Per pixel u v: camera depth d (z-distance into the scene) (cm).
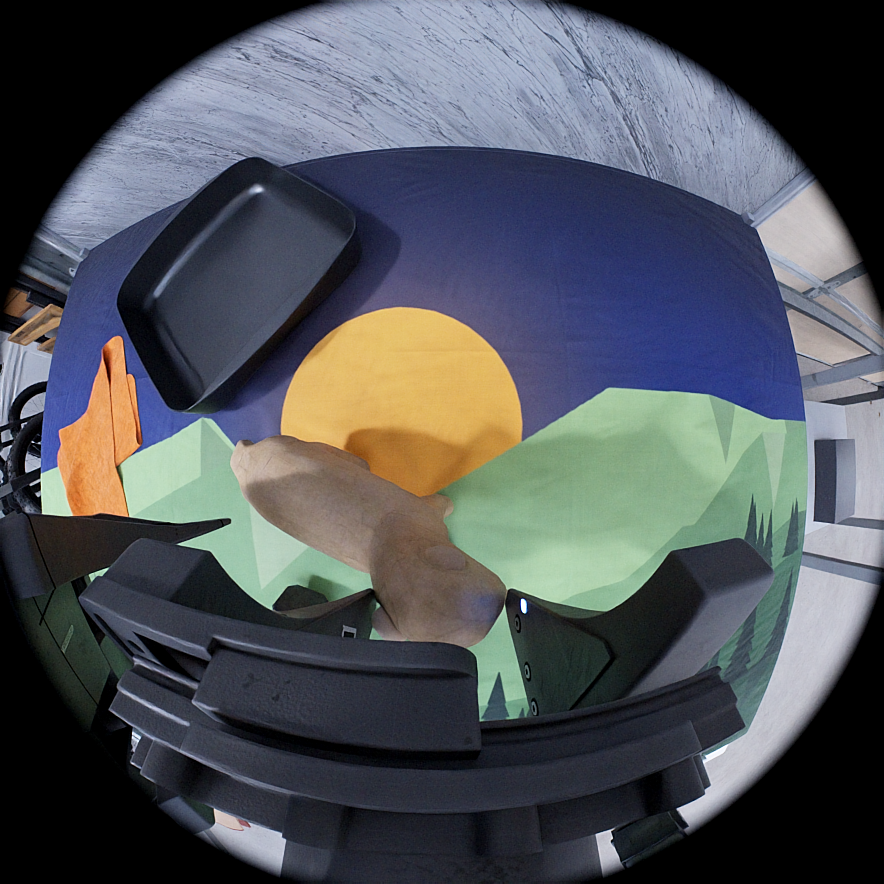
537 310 31.3
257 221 31.9
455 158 32.7
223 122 21.9
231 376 24.9
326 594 29.8
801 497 29.8
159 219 32.9
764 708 91.8
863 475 99.3
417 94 24.0
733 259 31.9
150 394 31.1
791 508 29.8
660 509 30.0
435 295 31.4
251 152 28.7
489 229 31.9
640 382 30.8
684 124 20.7
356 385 30.9
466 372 30.9
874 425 101.2
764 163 19.8
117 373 31.1
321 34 13.6
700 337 31.1
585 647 6.2
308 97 22.2
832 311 58.6
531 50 16.6
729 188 28.1
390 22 13.4
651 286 31.5
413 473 30.4
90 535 6.1
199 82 14.4
